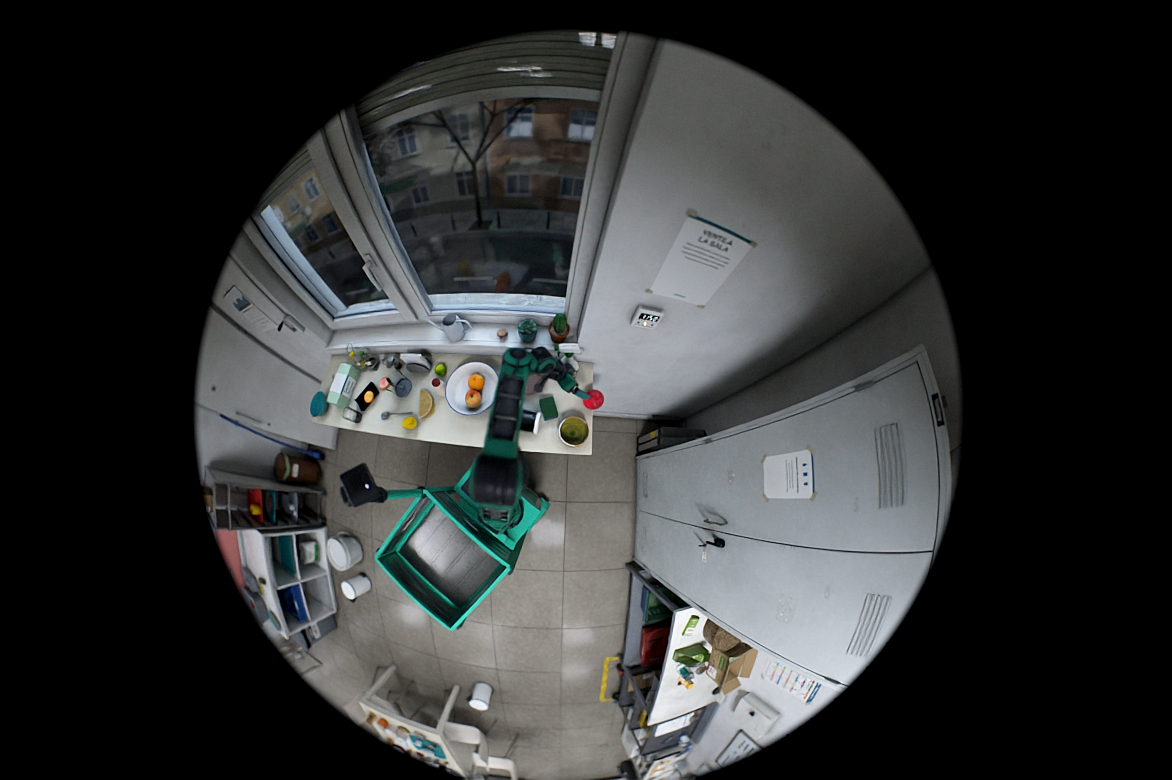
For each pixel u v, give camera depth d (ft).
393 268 1.902
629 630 4.325
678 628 2.574
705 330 2.624
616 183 1.195
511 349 1.954
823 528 1.159
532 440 3.205
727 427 4.738
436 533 2.758
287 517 2.792
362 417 2.846
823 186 0.484
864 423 0.932
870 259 0.715
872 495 0.749
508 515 1.850
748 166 0.684
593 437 6.379
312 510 4.083
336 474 4.729
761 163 0.615
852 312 1.459
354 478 1.208
